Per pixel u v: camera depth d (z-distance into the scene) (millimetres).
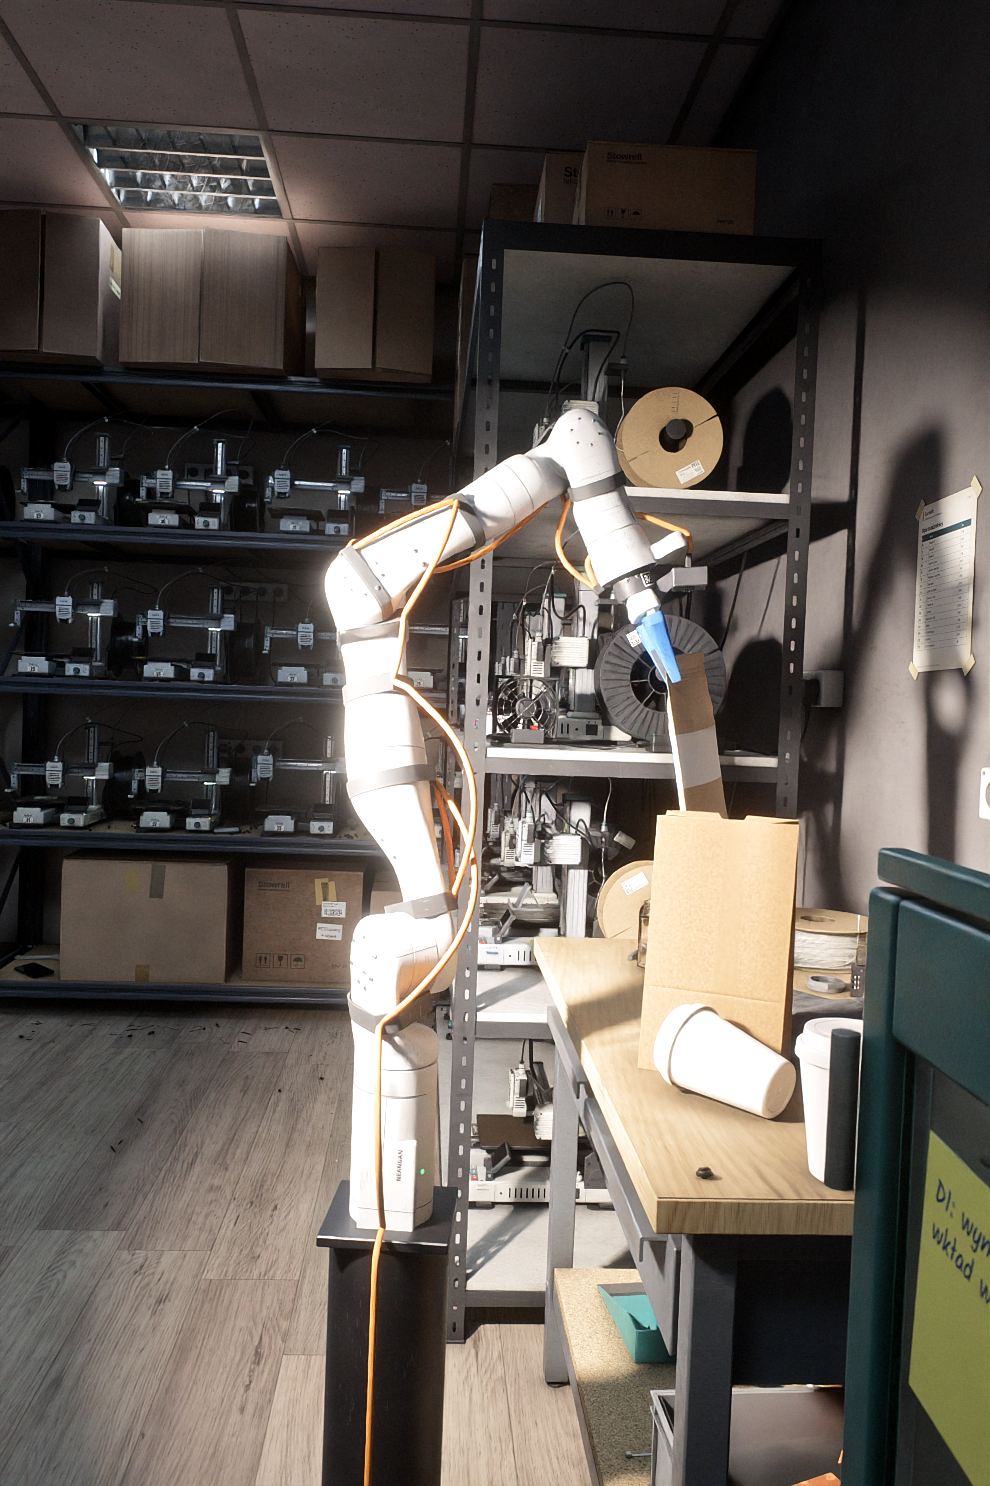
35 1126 2873
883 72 2027
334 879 3939
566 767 1949
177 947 3865
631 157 1928
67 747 4411
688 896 1200
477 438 1920
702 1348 931
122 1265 2195
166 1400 1782
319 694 3821
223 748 4073
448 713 3731
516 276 2121
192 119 3219
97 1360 1881
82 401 4138
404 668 1307
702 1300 929
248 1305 2068
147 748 4428
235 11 2698
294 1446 1684
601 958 1743
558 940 1865
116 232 4035
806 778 2300
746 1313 975
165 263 3661
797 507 1957
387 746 1220
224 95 3084
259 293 3672
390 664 1297
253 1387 1824
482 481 1298
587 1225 2204
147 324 3670
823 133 2337
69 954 3839
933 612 1746
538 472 1299
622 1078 1180
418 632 4032
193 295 3658
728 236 1934
